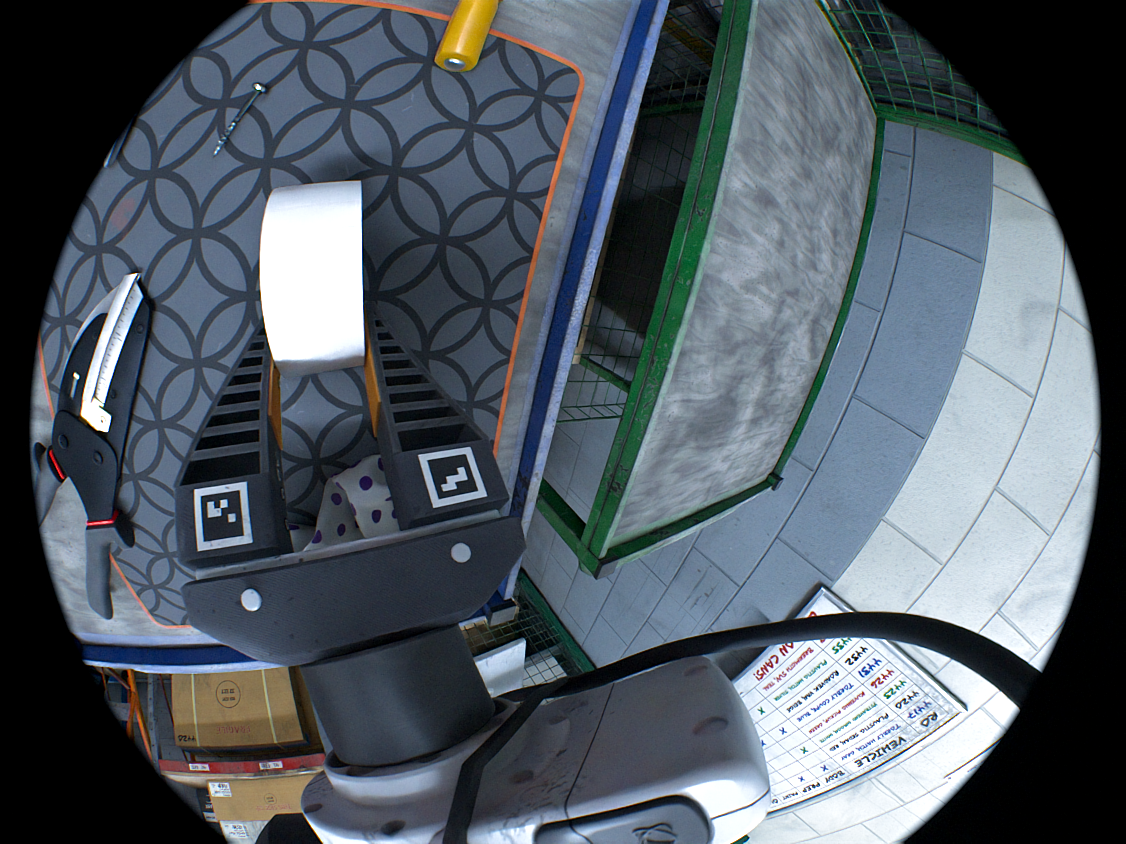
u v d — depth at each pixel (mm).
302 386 173
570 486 1551
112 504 98
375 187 144
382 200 150
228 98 68
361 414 202
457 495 109
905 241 479
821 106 278
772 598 828
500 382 249
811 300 477
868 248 556
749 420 526
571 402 1497
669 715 61
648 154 1011
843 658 626
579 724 78
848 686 596
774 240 350
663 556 1153
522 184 185
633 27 147
